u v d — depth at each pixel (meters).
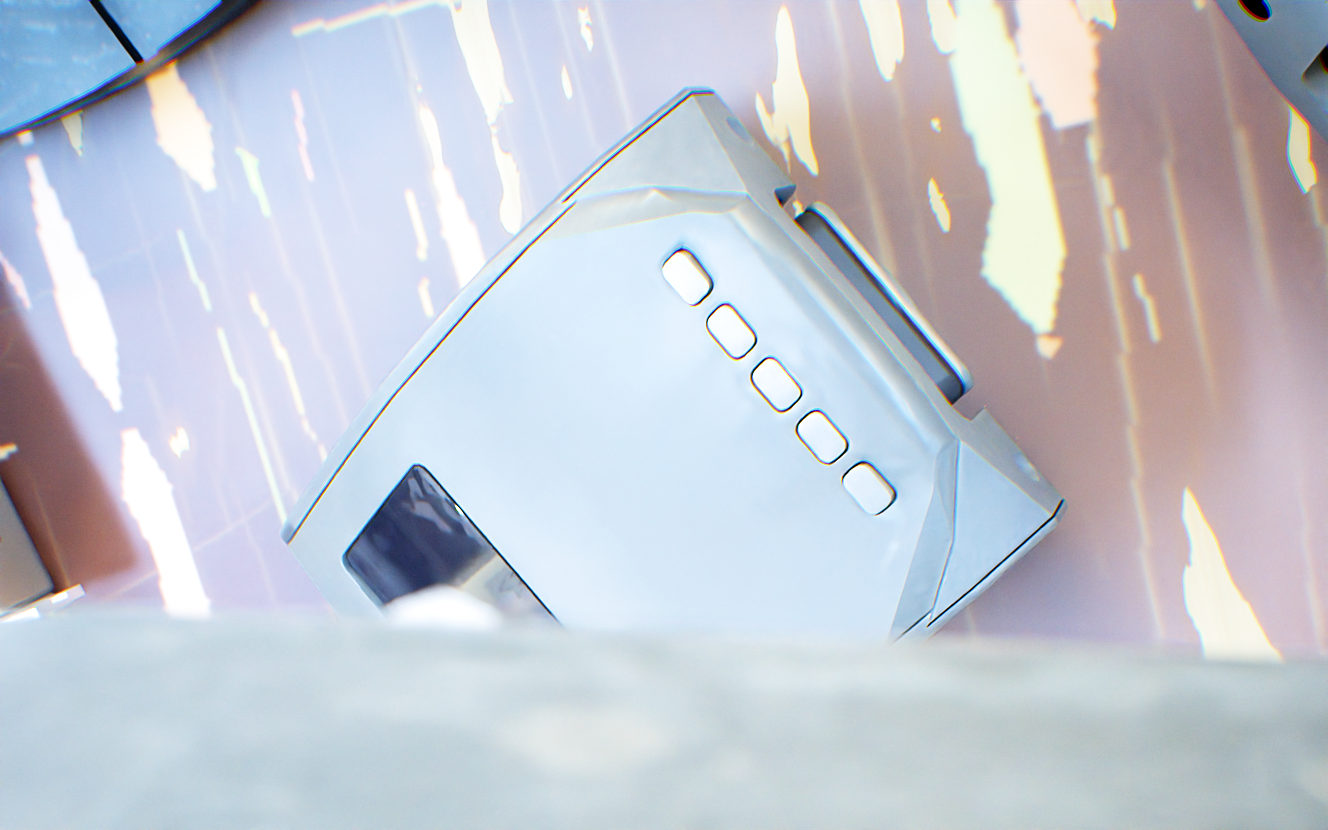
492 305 0.257
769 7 0.271
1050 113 0.264
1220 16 0.253
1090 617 0.283
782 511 0.252
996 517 0.250
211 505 0.325
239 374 0.316
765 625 0.258
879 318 0.249
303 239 0.305
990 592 0.287
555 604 0.273
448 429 0.268
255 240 0.308
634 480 0.258
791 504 0.251
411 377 0.267
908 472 0.244
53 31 0.291
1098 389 0.273
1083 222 0.267
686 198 0.244
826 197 0.277
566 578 0.270
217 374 0.317
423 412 0.269
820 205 0.264
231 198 0.307
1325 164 0.255
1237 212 0.260
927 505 0.244
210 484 0.324
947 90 0.267
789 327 0.242
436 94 0.291
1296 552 0.271
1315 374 0.263
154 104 0.306
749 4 0.272
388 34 0.290
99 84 0.291
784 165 0.277
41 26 0.291
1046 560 0.283
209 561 0.329
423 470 0.274
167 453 0.325
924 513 0.245
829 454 0.246
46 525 0.337
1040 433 0.277
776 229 0.241
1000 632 0.288
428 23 0.288
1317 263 0.259
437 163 0.294
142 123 0.308
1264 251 0.260
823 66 0.271
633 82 0.281
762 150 0.262
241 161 0.304
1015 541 0.252
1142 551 0.278
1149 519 0.276
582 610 0.271
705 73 0.277
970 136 0.268
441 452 0.271
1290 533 0.270
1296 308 0.261
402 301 0.303
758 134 0.277
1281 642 0.275
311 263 0.306
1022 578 0.285
